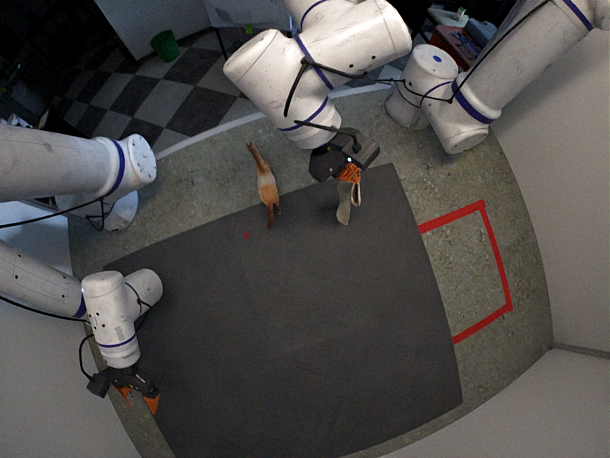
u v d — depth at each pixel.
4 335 0.319
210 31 1.767
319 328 0.739
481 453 0.454
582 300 0.542
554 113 0.489
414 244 0.773
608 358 0.356
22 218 0.512
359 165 0.362
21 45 1.012
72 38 1.794
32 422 0.272
